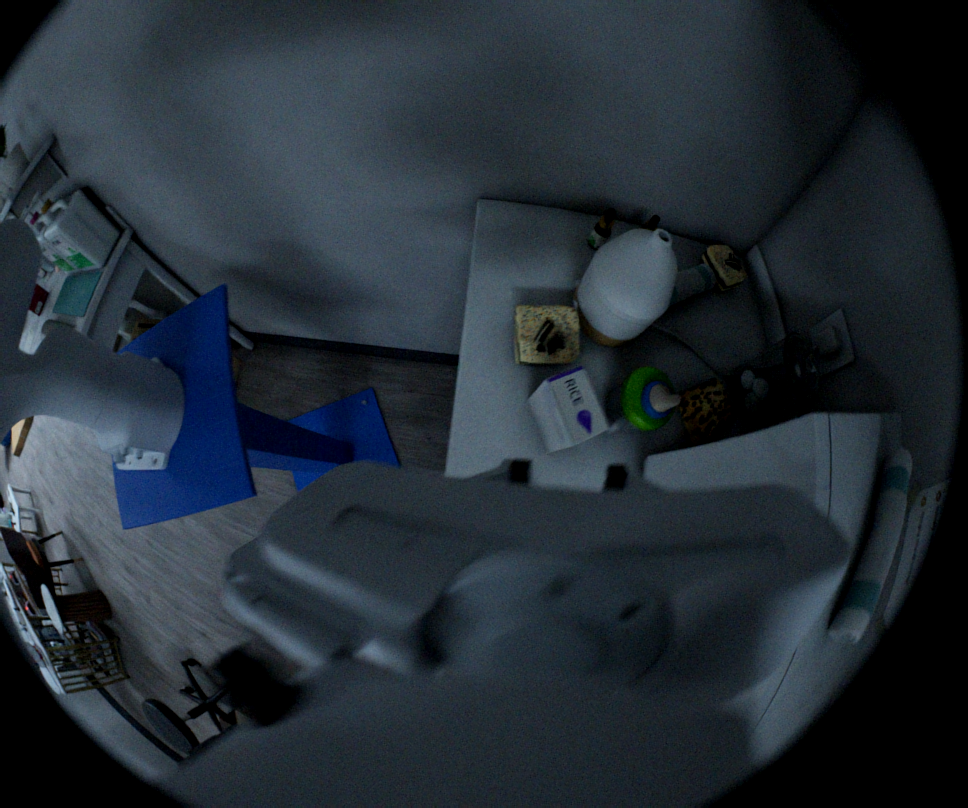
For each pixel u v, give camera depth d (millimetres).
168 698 626
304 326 1195
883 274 125
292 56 285
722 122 265
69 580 809
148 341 429
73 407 196
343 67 312
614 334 383
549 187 481
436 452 1248
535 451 379
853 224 173
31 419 1280
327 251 729
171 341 425
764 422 364
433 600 61
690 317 434
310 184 527
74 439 1253
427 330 1089
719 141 295
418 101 365
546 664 54
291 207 588
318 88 341
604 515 90
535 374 413
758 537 56
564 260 474
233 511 1161
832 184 198
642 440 375
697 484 211
